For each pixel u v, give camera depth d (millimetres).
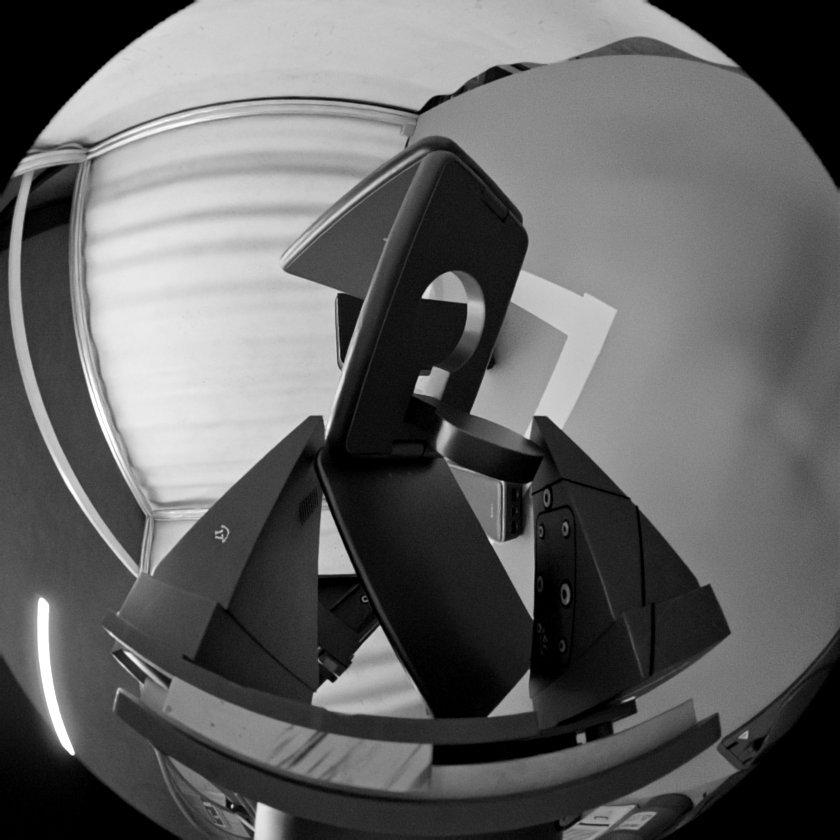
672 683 132
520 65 566
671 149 111
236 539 62
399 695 701
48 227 376
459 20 108
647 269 173
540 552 91
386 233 121
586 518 66
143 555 753
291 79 296
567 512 73
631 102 114
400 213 79
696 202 115
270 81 284
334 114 435
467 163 84
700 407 151
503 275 114
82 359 482
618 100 124
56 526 734
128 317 539
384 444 106
